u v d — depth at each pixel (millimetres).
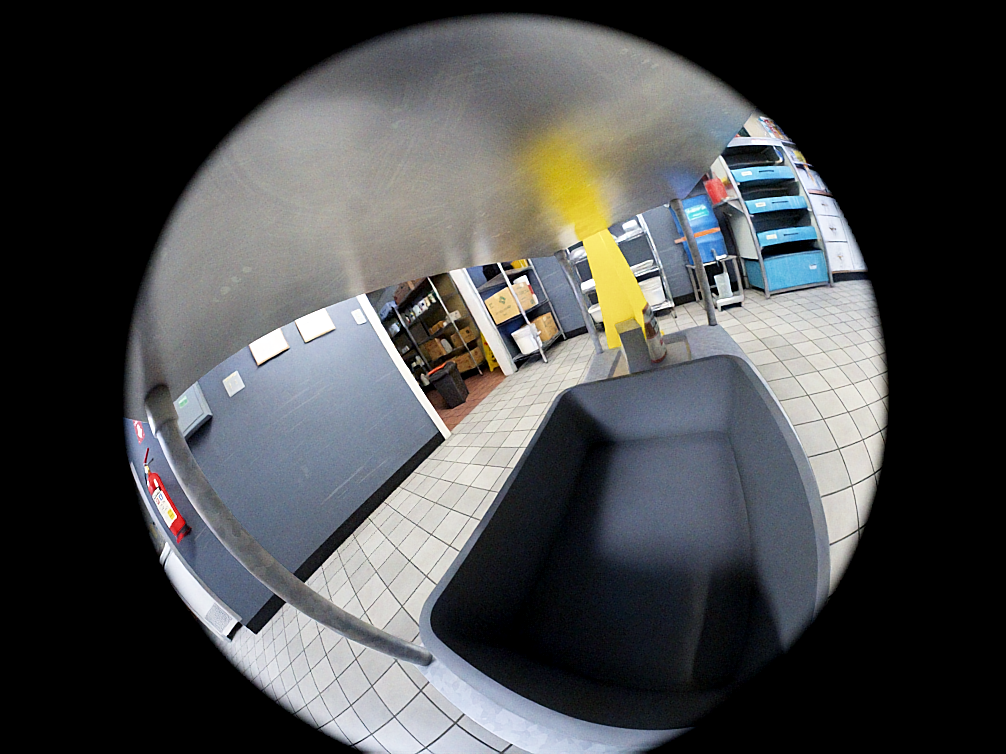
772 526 122
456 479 1231
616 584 239
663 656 119
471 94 78
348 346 1353
